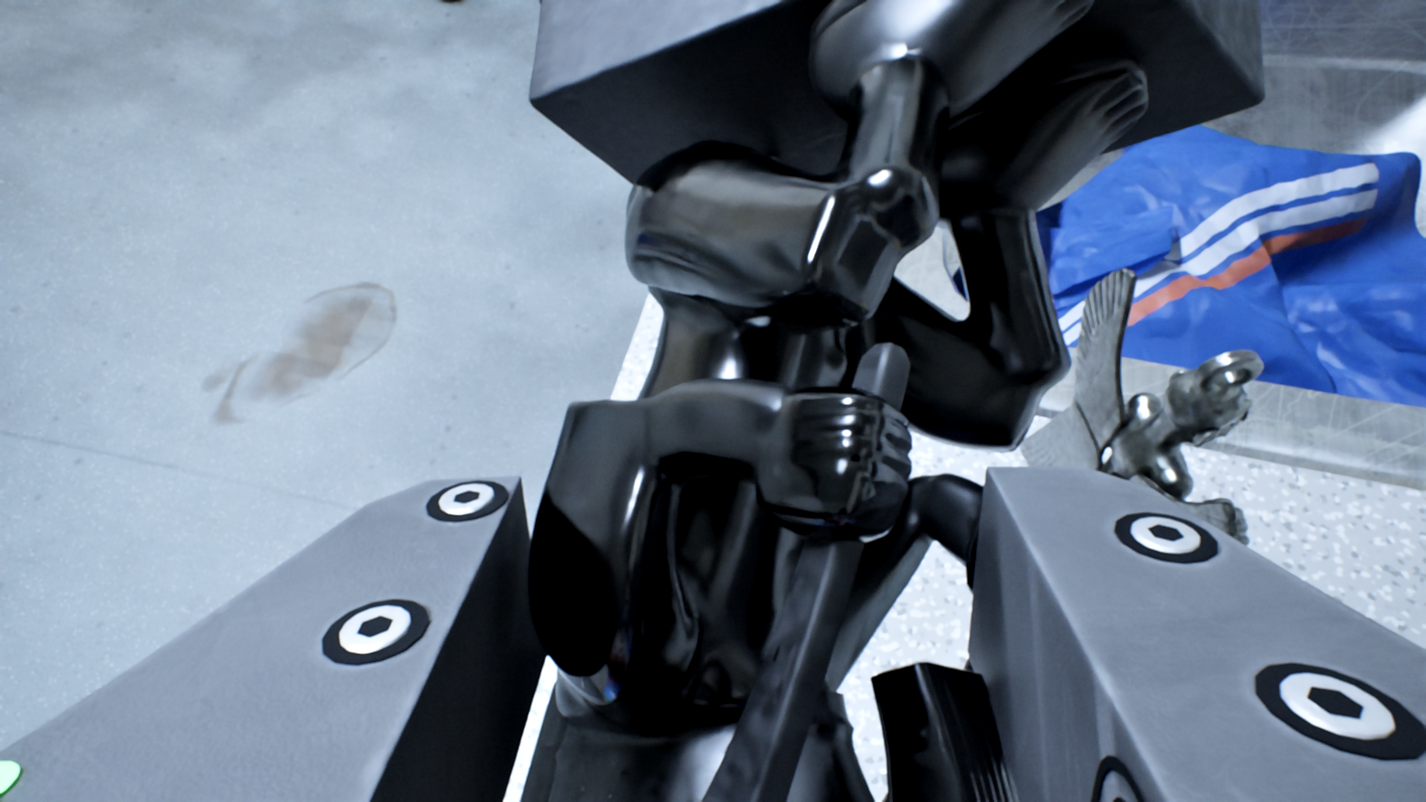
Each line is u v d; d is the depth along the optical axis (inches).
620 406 3.66
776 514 3.02
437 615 2.99
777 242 3.39
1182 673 2.63
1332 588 13.38
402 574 3.21
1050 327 4.60
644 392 4.45
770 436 3.06
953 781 3.25
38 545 52.68
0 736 47.67
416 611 3.00
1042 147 4.44
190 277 62.47
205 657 2.87
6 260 62.99
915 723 3.37
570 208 65.71
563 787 4.27
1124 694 2.55
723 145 4.25
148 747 2.54
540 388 57.84
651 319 15.92
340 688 2.69
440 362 58.89
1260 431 14.51
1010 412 4.63
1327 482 14.23
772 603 4.01
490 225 64.89
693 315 4.46
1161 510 3.43
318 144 68.95
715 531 3.90
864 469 2.85
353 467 55.01
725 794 3.19
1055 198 26.35
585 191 66.55
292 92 71.78
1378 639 2.77
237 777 2.41
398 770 2.50
